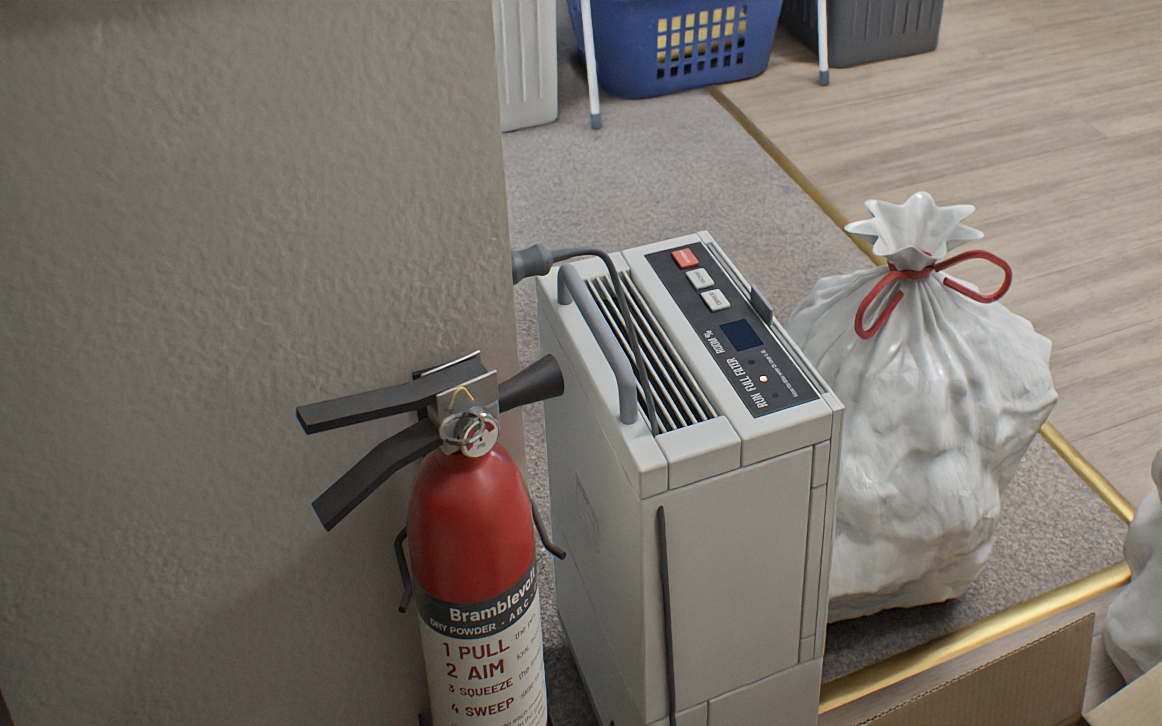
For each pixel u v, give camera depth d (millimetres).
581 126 2506
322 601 822
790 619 1073
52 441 687
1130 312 1959
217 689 817
